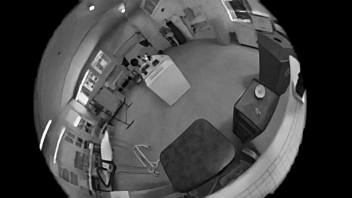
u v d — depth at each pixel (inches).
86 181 33.34
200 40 117.27
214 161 13.06
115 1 37.57
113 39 147.77
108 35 133.67
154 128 71.42
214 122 43.43
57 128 65.01
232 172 19.80
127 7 80.46
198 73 74.00
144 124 83.71
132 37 167.15
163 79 56.55
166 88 61.36
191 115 55.93
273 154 2.65
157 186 38.70
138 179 49.38
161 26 162.19
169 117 67.58
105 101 88.82
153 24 163.28
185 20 99.15
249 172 3.88
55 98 56.01
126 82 219.54
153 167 37.61
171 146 21.31
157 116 77.54
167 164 18.75
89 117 196.63
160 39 198.12
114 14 75.38
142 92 134.19
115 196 16.02
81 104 191.80
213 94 53.08
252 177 3.20
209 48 86.19
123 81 214.00
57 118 75.38
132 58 202.11
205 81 63.59
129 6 80.97
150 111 89.23
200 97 58.92
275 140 3.23
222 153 13.01
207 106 51.66
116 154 89.38
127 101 165.31
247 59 44.31
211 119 45.55
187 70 87.88
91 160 54.23
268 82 22.19
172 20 119.53
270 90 10.86
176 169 16.64
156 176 41.51
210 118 46.27
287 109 2.72
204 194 22.95
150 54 215.10
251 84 15.92
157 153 55.18
